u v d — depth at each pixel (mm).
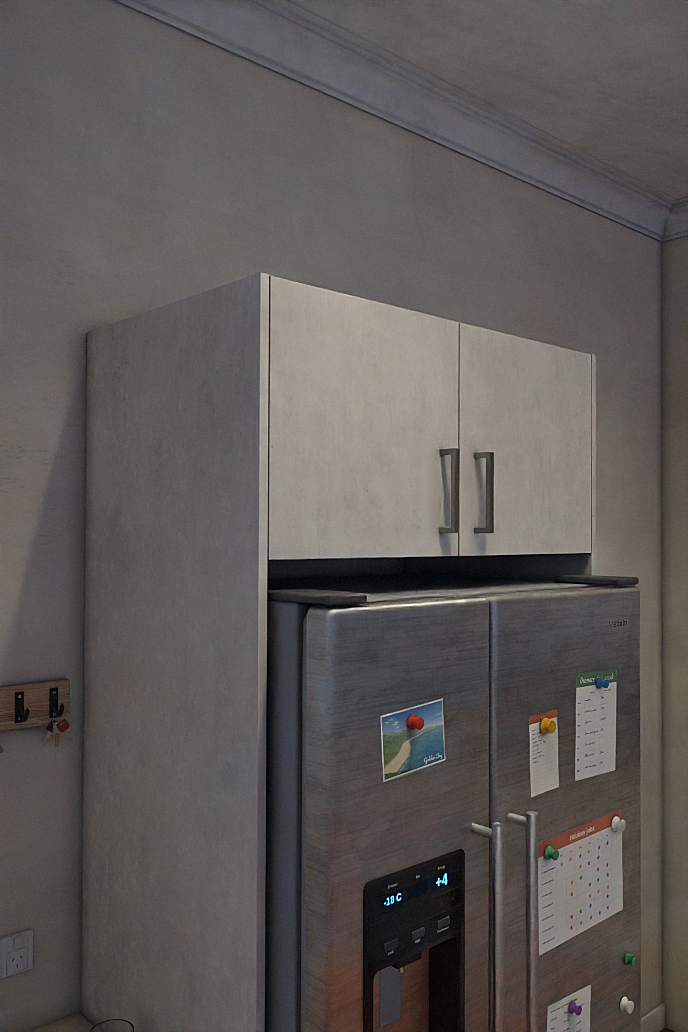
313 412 1506
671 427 3460
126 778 1725
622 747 1896
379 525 1608
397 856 1438
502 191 2829
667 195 3281
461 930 1538
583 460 2049
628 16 2149
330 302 1534
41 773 1802
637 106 2602
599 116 2665
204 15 2050
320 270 2315
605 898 1846
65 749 1837
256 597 1429
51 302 1826
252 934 1423
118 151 1931
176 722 1597
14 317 1774
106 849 1780
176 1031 1582
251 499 1443
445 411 1731
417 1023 1551
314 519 1505
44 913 1803
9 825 1758
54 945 1817
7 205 1767
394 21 2175
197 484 1559
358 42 2261
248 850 1435
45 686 1791
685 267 3427
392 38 2250
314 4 2106
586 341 3141
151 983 1647
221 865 1489
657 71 2404
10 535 1765
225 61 2121
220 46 2105
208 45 2089
